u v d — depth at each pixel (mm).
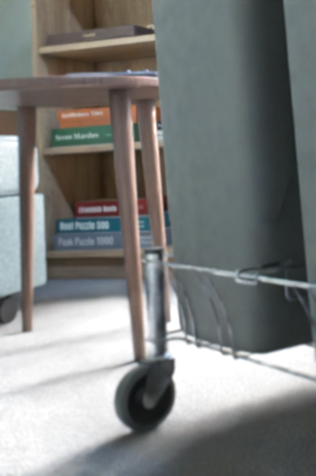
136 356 1281
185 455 865
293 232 882
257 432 923
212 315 901
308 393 1061
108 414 1022
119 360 1298
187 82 926
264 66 866
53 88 1254
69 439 937
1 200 1669
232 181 867
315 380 758
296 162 892
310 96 749
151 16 2552
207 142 897
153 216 1574
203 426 955
